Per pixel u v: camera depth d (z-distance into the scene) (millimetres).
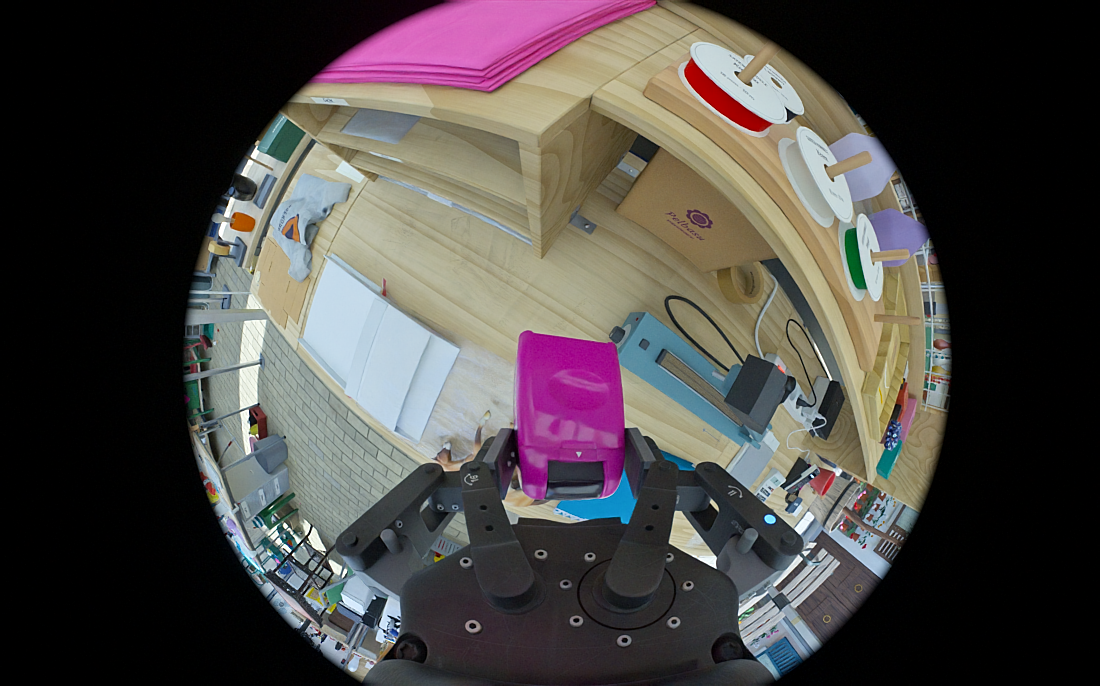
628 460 118
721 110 65
